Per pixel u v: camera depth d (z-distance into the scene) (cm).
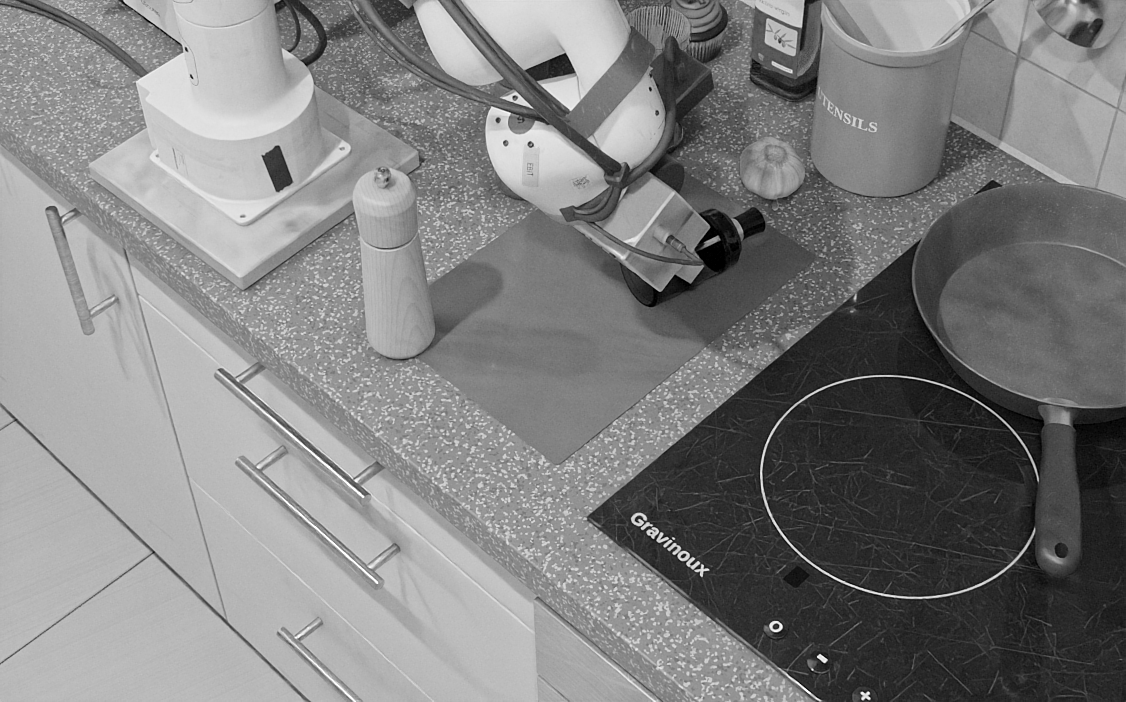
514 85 114.4
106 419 207.9
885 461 136.5
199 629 235.1
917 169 154.9
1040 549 120.8
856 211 155.6
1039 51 151.8
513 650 154.4
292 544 182.9
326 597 184.3
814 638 126.0
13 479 252.0
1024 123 157.5
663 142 122.2
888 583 129.0
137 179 156.5
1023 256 150.3
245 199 153.5
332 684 184.5
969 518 132.8
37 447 255.8
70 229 179.5
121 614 236.8
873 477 135.5
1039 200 150.0
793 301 148.5
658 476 135.7
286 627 200.8
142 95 154.3
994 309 146.2
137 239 154.7
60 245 170.7
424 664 173.5
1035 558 130.4
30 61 170.2
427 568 158.7
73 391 211.7
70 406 216.4
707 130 162.9
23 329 212.8
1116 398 139.8
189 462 193.4
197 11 141.8
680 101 130.9
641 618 127.9
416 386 142.7
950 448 137.3
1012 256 150.3
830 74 150.6
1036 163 159.0
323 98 163.5
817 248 152.6
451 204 156.6
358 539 167.7
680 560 130.5
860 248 152.6
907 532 132.0
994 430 138.4
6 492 250.5
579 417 140.3
